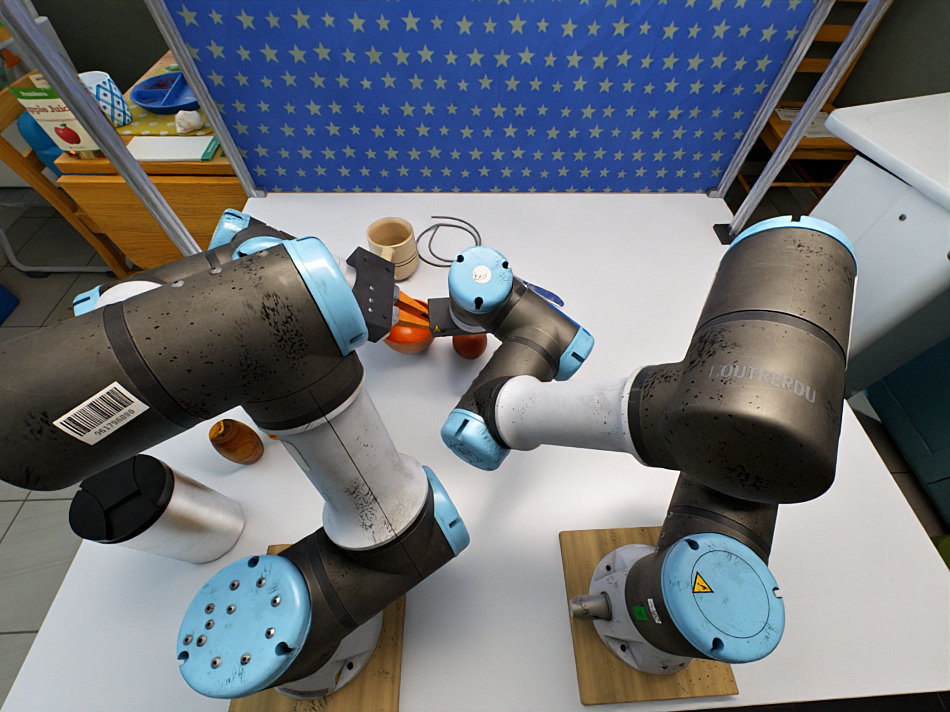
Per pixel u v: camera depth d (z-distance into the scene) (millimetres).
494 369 371
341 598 320
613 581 449
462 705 441
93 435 184
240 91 766
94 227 1348
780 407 173
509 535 541
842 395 193
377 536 309
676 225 928
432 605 493
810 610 504
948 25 1537
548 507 563
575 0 680
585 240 887
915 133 743
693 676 450
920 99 824
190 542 450
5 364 174
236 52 716
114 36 1722
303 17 680
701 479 210
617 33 721
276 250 222
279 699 427
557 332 399
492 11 686
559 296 790
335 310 221
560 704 445
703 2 691
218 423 531
